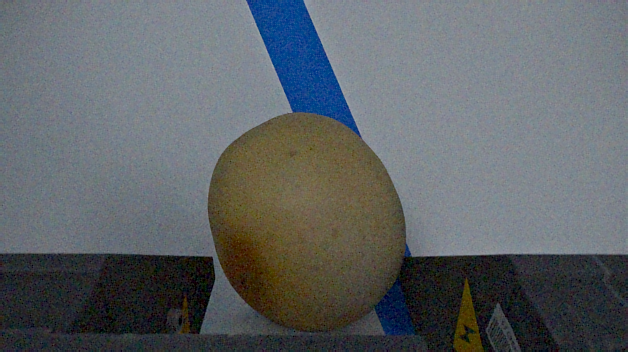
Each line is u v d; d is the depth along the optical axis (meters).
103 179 0.205
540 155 0.197
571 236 0.195
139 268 0.094
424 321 0.134
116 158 0.205
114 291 0.082
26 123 0.207
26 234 0.205
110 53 0.208
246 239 0.136
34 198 0.206
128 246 0.203
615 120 0.197
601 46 0.199
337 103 0.202
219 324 0.199
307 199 0.132
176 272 0.120
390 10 0.203
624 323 0.067
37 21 0.210
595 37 0.199
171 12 0.207
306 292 0.136
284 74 0.204
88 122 0.206
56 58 0.208
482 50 0.201
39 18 0.210
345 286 0.137
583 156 0.197
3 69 0.209
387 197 0.145
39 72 0.208
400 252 0.149
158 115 0.205
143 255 0.096
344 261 0.134
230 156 0.147
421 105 0.201
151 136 0.205
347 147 0.143
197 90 0.205
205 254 0.201
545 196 0.196
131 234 0.203
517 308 0.076
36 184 0.206
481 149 0.198
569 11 0.200
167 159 0.204
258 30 0.205
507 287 0.079
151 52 0.207
